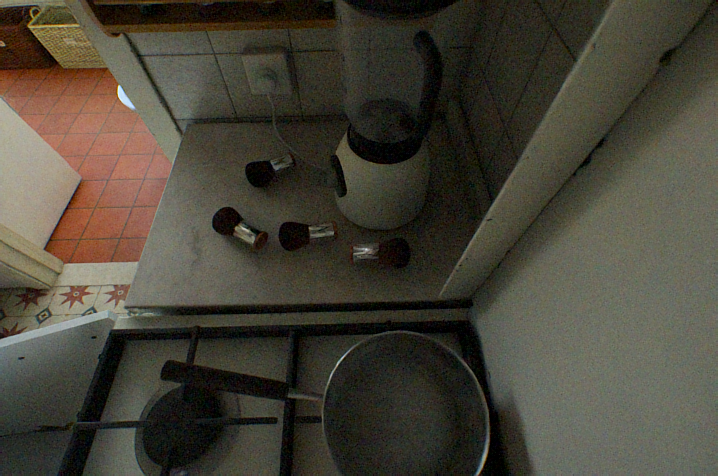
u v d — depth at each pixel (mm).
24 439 1110
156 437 429
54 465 1071
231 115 771
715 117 162
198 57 655
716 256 163
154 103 726
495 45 549
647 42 175
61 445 1099
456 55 662
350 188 534
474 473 323
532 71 443
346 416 420
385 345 427
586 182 249
